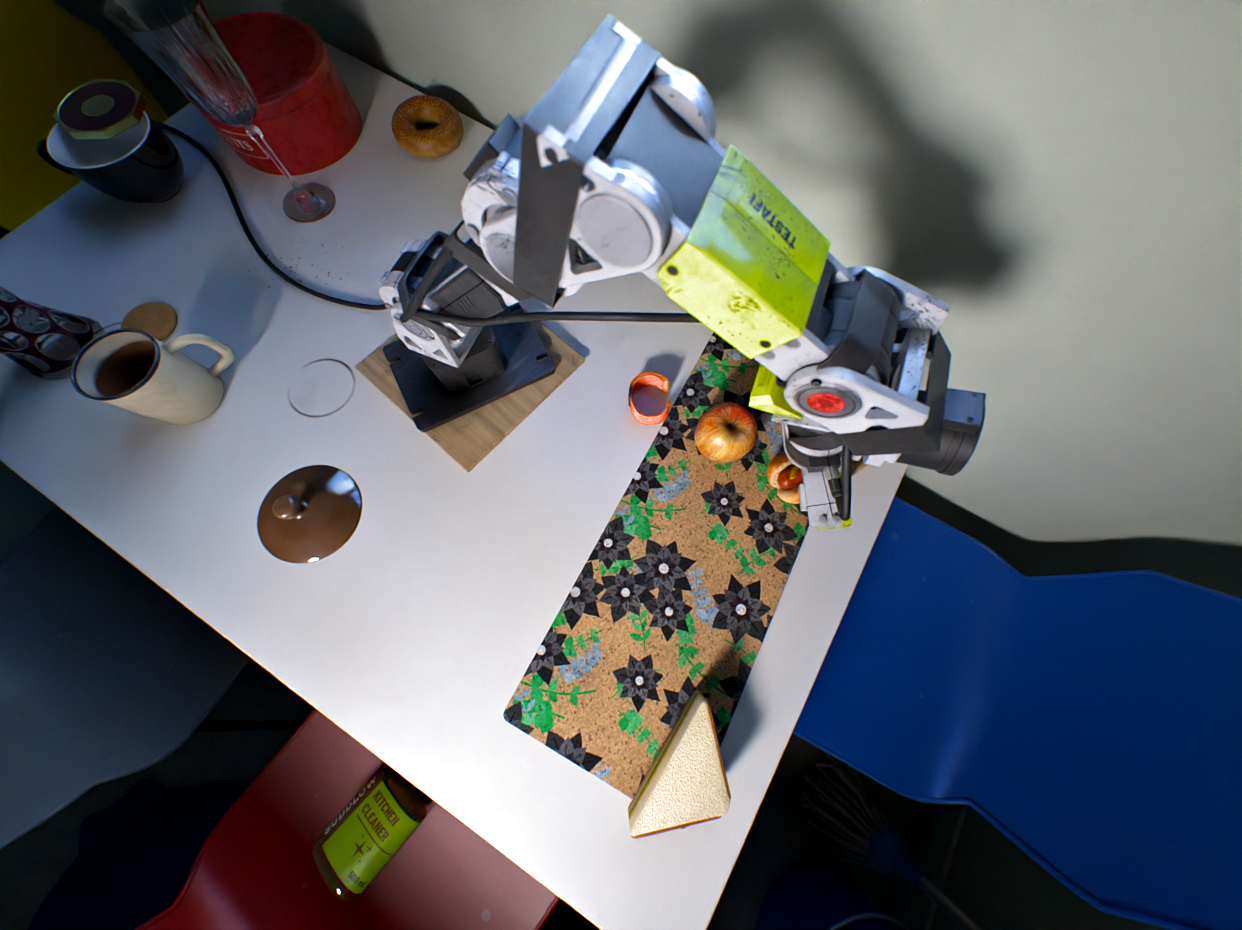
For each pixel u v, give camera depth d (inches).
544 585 17.62
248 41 21.20
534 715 16.07
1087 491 24.19
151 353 17.99
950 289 18.95
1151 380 17.50
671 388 20.55
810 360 8.82
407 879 23.33
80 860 36.22
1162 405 18.07
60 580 26.59
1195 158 12.01
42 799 20.56
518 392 19.70
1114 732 20.76
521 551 17.98
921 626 28.51
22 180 30.88
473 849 23.65
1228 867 15.79
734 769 15.98
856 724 26.07
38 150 19.88
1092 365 18.30
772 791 40.36
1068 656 23.99
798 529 18.63
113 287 20.79
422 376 19.33
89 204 22.17
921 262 18.66
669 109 7.25
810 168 17.94
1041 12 11.39
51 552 26.77
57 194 32.37
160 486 18.08
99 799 37.79
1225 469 18.85
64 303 20.42
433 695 16.25
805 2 13.77
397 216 22.83
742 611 17.51
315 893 22.89
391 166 23.83
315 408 19.43
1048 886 29.73
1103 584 23.69
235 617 16.73
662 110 7.17
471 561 17.76
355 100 25.20
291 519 12.93
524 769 15.68
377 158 23.95
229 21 21.57
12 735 22.58
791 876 37.39
